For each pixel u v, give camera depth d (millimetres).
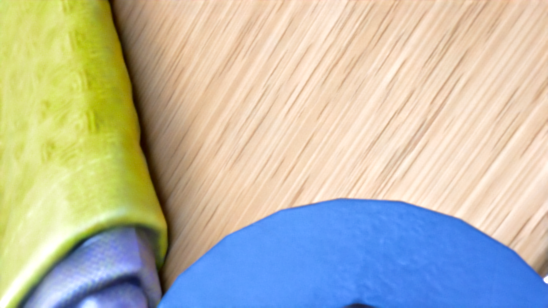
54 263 197
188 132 213
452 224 55
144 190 203
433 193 163
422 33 171
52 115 213
